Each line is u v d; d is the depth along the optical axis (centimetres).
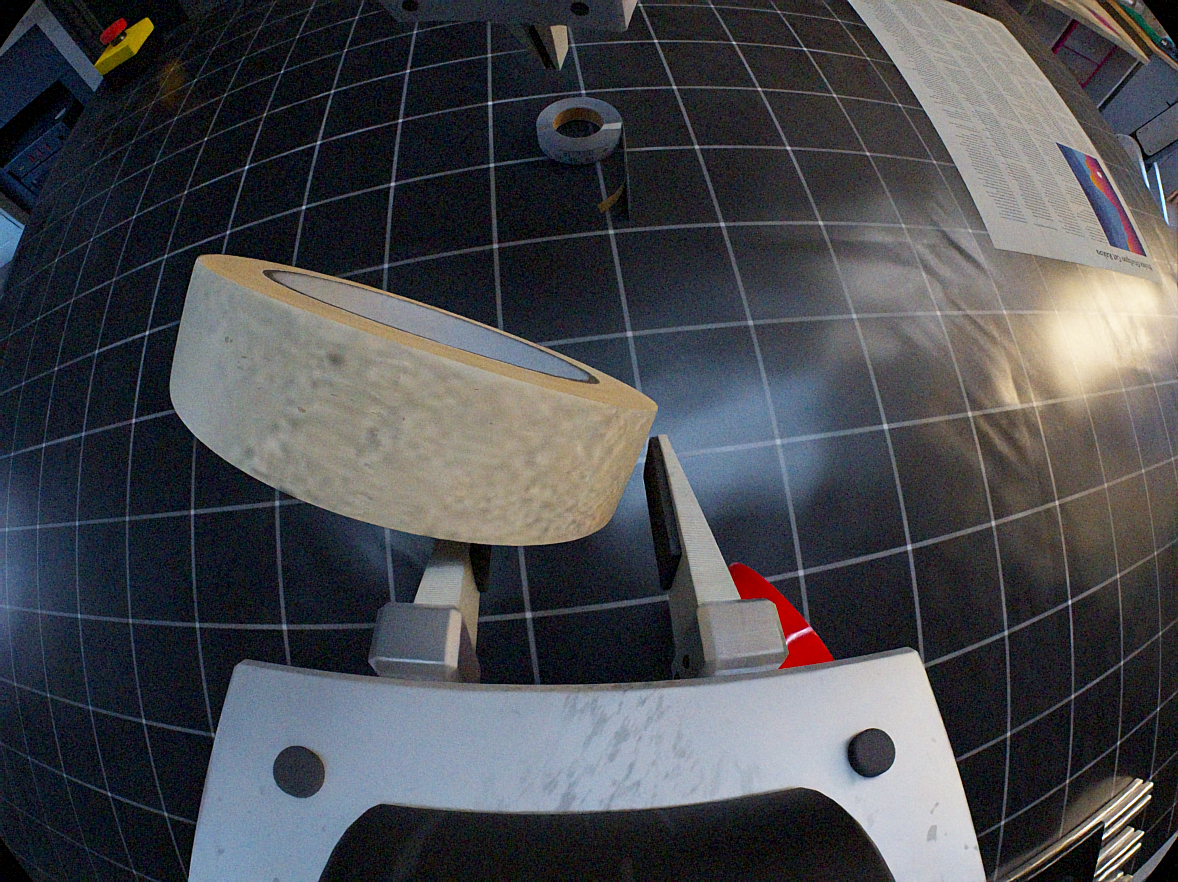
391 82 31.3
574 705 5.3
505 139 29.2
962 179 29.0
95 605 22.2
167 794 19.5
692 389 25.0
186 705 21.1
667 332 25.8
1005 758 19.7
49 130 87.0
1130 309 26.7
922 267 26.9
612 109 28.2
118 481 24.2
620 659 22.1
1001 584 22.3
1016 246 27.6
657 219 27.5
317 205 28.4
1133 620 21.0
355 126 30.2
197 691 21.3
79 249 29.3
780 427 24.5
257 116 31.4
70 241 29.7
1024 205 28.7
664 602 22.7
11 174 95.3
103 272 28.3
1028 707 20.4
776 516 23.5
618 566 23.1
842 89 30.9
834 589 22.6
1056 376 25.2
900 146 29.5
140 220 29.4
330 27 34.3
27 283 29.0
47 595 22.2
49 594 22.2
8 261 140.8
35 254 29.9
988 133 30.6
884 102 30.8
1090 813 17.6
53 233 30.4
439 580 8.0
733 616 7.4
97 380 26.0
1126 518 22.7
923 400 24.8
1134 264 28.0
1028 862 17.2
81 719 20.2
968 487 23.6
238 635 22.2
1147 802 15.4
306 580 23.0
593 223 27.4
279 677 5.1
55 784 18.5
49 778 18.5
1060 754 19.3
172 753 20.2
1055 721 19.9
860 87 31.1
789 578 22.8
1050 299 26.6
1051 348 25.7
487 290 26.5
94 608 22.2
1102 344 25.9
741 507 23.6
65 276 28.7
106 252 28.9
